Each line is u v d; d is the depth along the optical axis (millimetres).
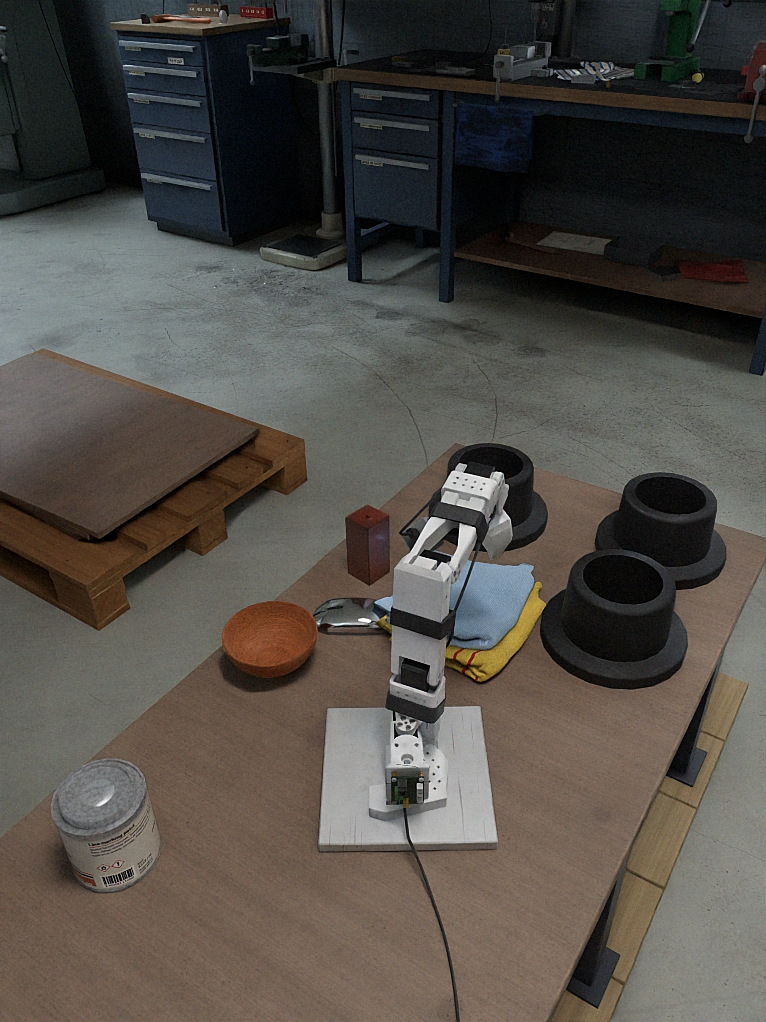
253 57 3597
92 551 2057
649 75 3134
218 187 4227
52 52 4921
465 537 867
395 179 3581
